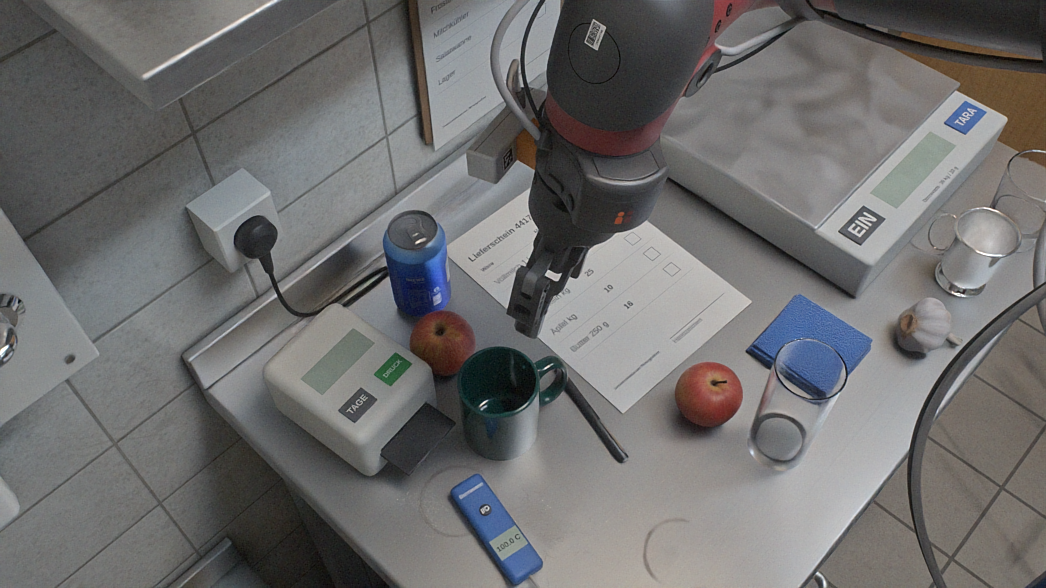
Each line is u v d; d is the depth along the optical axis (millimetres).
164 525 1152
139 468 1052
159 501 1116
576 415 1012
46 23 679
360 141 1014
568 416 1012
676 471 974
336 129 974
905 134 1141
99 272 848
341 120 972
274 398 980
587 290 1104
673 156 1165
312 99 923
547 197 704
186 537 1205
